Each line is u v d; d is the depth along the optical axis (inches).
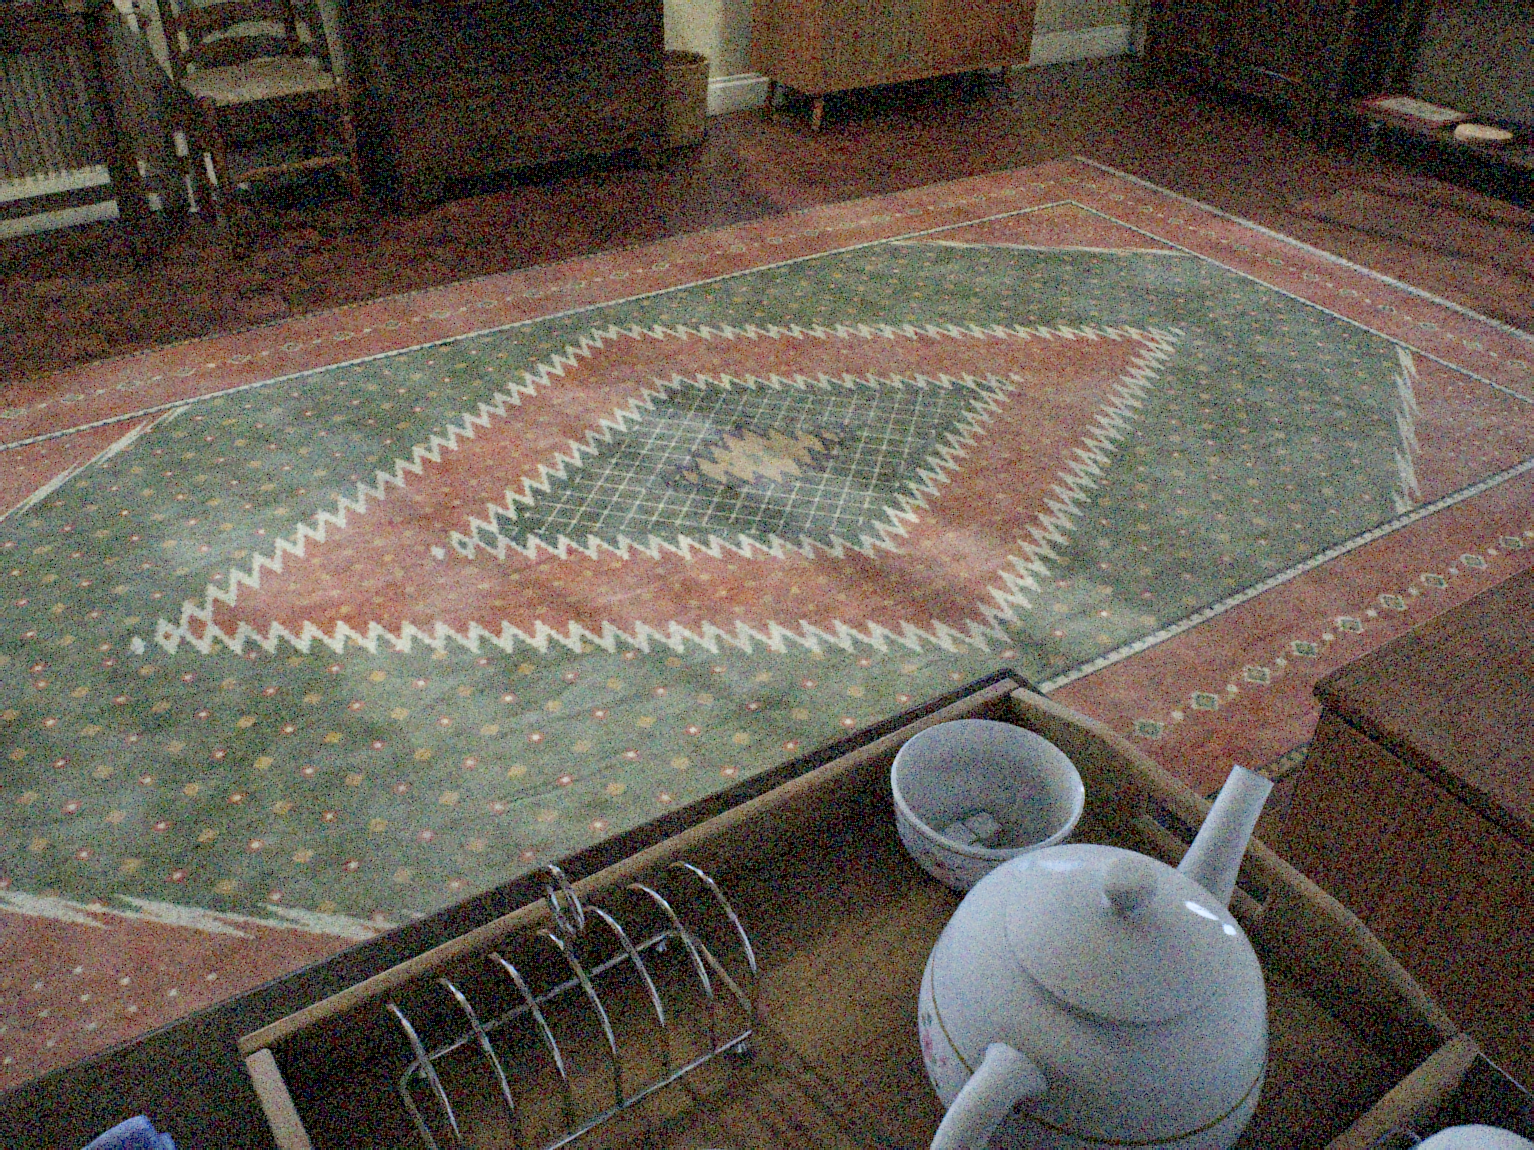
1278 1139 21.14
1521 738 38.15
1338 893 42.20
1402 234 156.21
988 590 92.49
